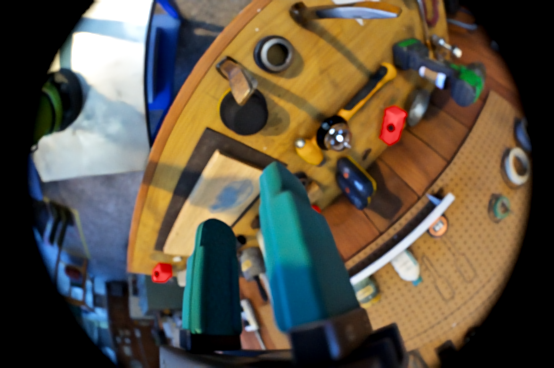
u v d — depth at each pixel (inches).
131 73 9.78
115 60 8.02
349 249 21.54
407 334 10.33
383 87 13.85
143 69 10.28
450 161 14.97
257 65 8.59
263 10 6.48
